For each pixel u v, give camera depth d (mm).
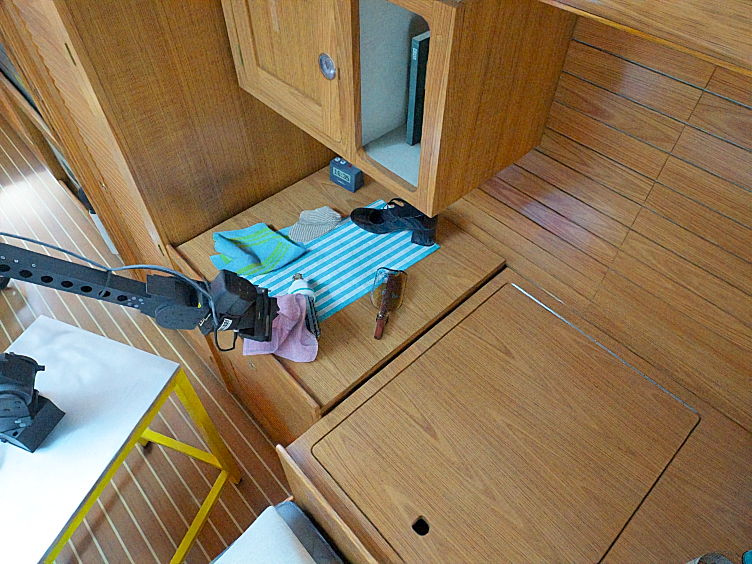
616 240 1008
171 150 1139
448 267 1258
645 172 889
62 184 2592
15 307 2120
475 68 713
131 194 1228
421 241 1289
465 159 842
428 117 749
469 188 912
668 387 1069
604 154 929
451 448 981
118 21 918
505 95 813
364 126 941
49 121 1407
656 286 994
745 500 921
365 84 881
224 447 1461
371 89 898
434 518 899
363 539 877
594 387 1068
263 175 1372
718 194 817
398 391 1060
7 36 1208
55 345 1148
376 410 1032
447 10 624
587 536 881
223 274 881
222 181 1288
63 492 940
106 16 900
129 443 1024
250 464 1699
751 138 741
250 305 973
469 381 1076
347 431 1003
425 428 1008
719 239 853
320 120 978
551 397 1052
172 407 1831
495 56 731
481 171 907
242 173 1318
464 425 1012
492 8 663
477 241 1318
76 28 880
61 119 1387
